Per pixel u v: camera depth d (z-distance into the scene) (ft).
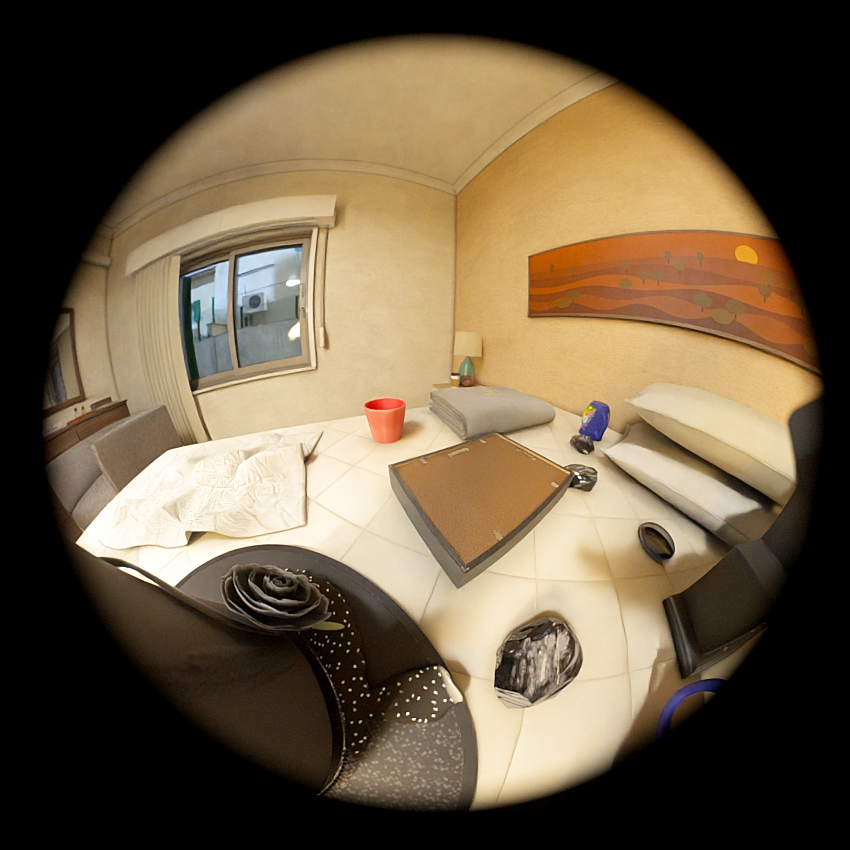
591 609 0.301
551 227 1.725
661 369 1.150
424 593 0.468
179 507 0.394
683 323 0.711
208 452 0.993
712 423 0.274
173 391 1.785
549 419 1.765
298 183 1.485
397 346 4.831
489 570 0.545
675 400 0.474
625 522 0.599
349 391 4.713
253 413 3.576
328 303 3.566
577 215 1.244
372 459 1.242
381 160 1.740
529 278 2.504
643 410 0.640
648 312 1.066
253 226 1.485
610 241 1.057
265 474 0.866
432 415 2.088
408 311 4.549
